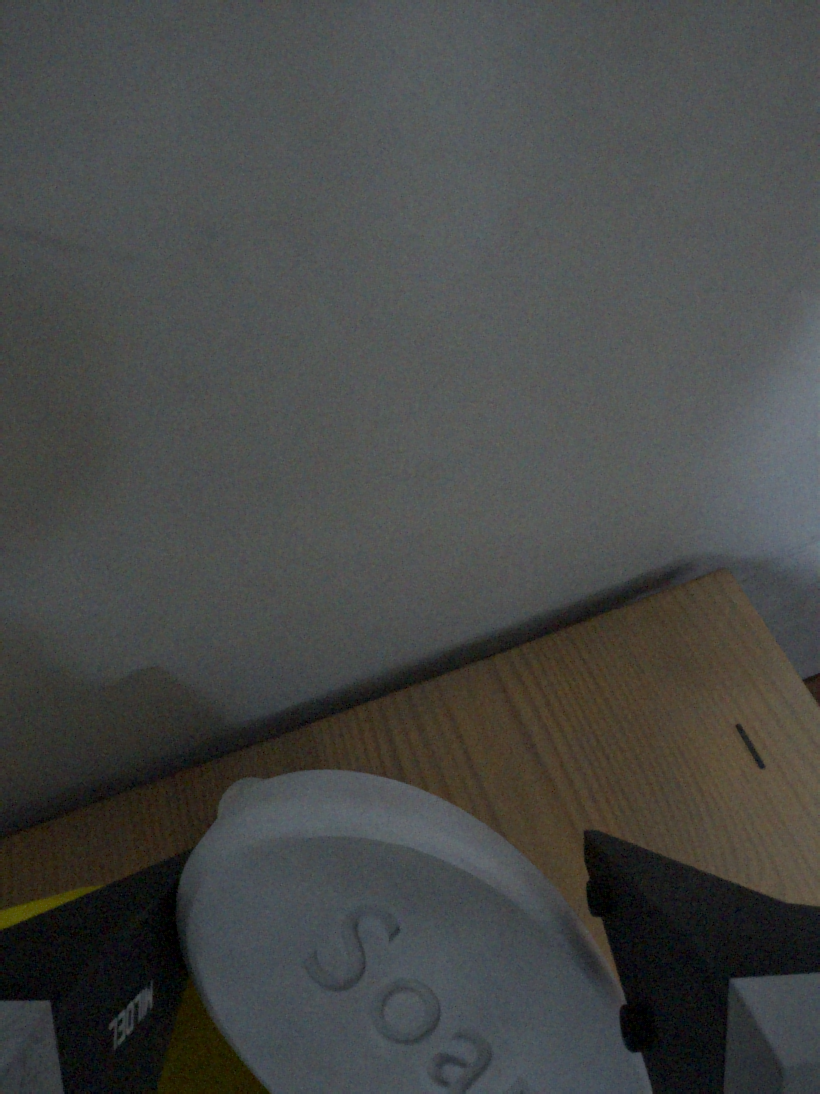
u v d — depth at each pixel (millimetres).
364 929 109
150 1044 97
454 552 330
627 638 398
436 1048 111
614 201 201
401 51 152
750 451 342
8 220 154
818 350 292
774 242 234
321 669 385
